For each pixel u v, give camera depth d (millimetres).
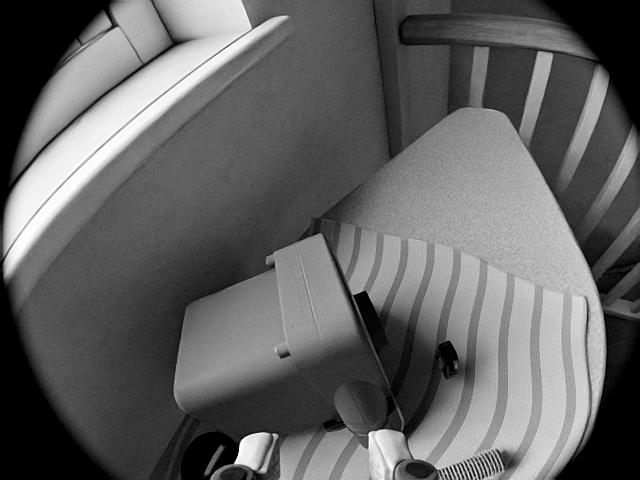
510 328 264
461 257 320
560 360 235
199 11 312
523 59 1180
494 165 390
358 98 587
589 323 246
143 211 259
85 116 284
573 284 272
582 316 248
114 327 257
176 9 320
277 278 198
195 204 310
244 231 389
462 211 358
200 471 230
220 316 206
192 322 210
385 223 375
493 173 382
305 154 471
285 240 482
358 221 388
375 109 679
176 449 265
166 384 328
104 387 256
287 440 253
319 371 165
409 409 246
